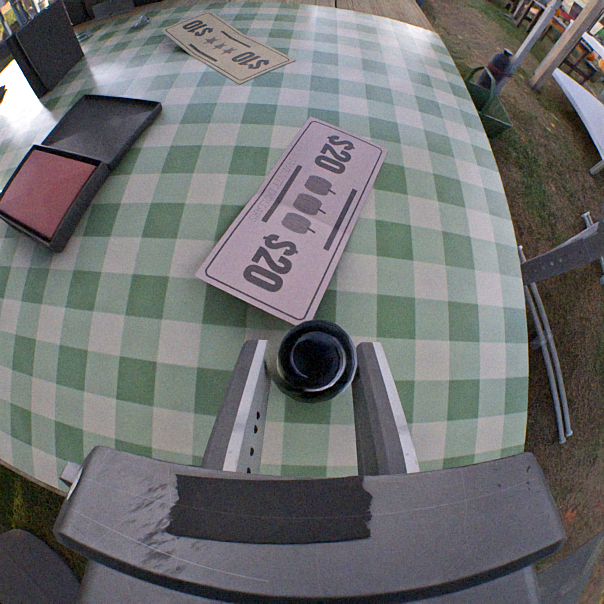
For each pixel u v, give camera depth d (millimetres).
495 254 199
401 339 176
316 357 162
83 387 150
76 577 586
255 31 243
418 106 230
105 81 211
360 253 187
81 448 140
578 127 1542
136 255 173
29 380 145
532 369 963
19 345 149
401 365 172
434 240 195
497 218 207
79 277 165
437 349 177
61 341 154
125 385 154
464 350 178
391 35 267
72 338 156
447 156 217
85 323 159
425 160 212
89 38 238
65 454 137
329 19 264
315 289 167
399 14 294
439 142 220
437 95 239
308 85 222
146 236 176
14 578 310
